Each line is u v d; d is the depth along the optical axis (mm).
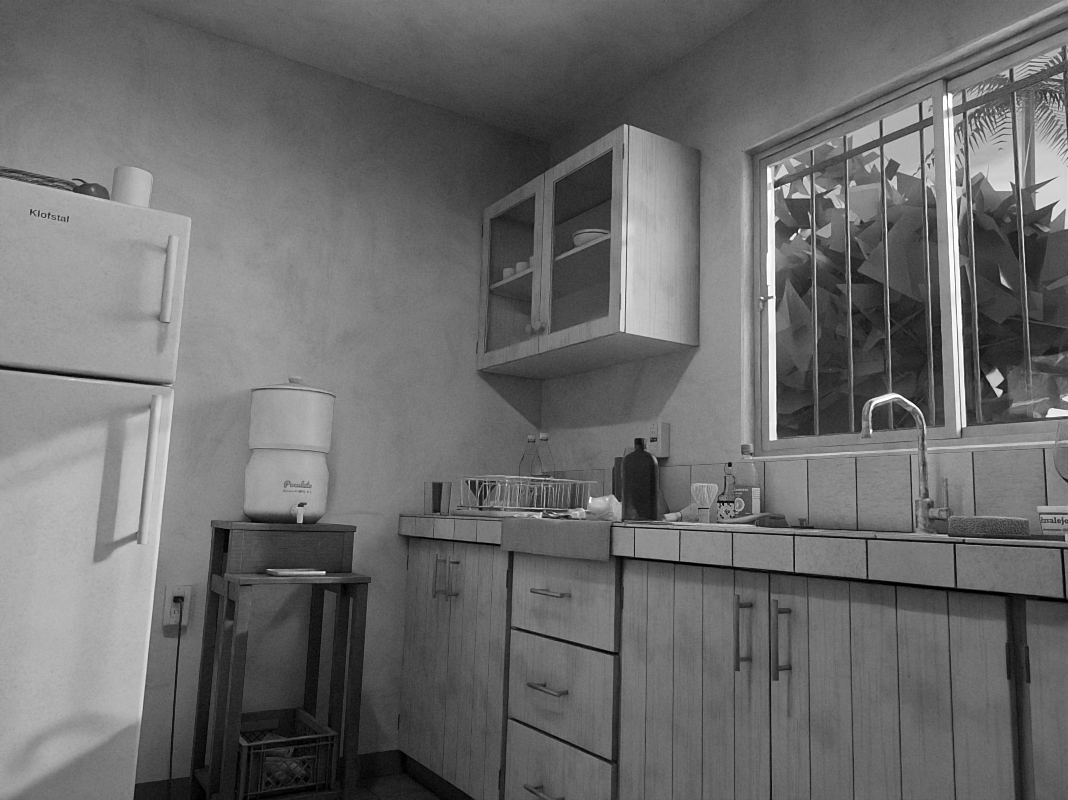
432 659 2671
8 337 1781
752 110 2503
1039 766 1109
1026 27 1855
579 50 2801
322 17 2665
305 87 2938
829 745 1387
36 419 1793
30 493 1773
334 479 2844
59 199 1863
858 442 2124
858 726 1345
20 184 1825
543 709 2109
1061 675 1099
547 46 2784
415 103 3174
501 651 2314
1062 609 1106
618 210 2490
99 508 1841
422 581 2797
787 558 1467
